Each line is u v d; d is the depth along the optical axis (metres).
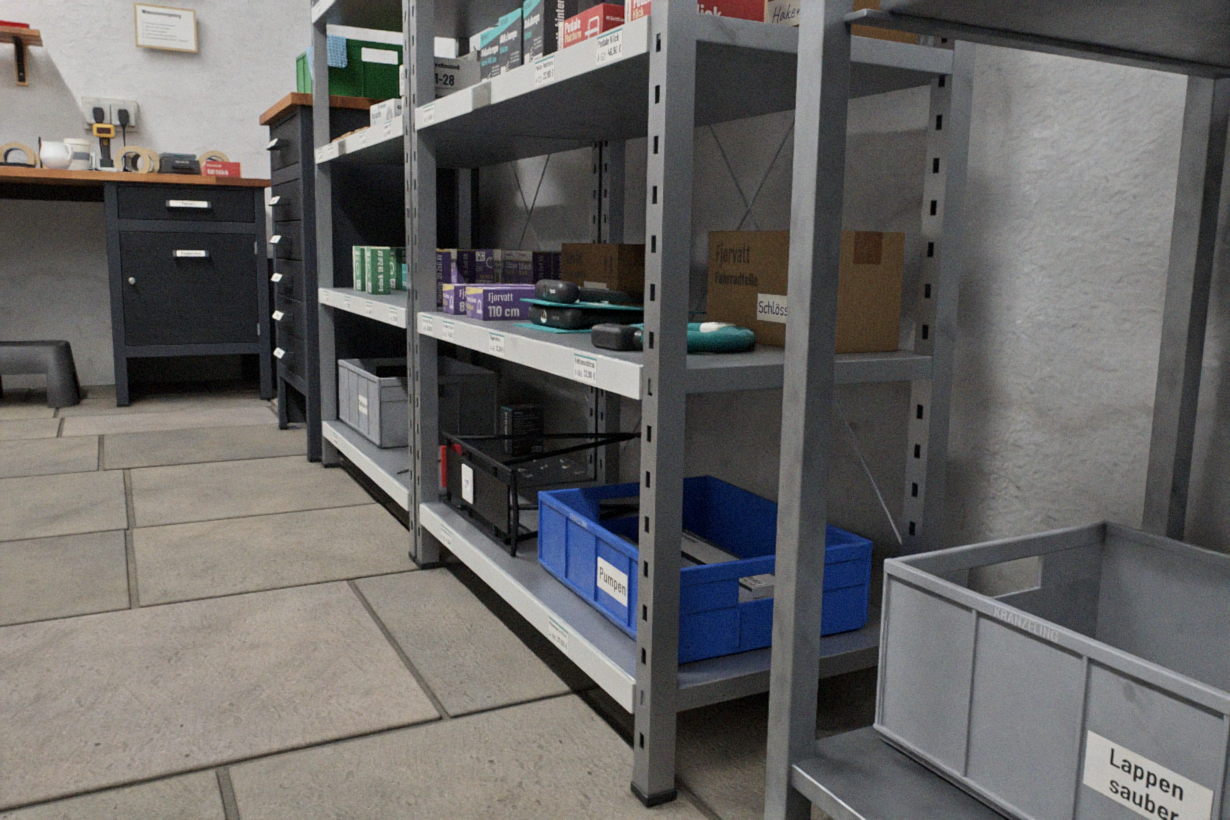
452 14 2.422
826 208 0.776
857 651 1.212
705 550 1.413
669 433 1.039
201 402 3.728
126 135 4.035
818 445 0.806
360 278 2.468
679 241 1.012
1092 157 1.174
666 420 1.035
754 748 1.228
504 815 1.074
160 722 1.263
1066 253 1.216
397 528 2.138
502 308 1.638
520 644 1.532
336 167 2.675
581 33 1.241
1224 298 1.043
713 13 1.066
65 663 1.431
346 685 1.378
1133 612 0.971
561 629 1.276
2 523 2.121
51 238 3.965
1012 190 1.275
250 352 3.769
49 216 3.950
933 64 1.136
